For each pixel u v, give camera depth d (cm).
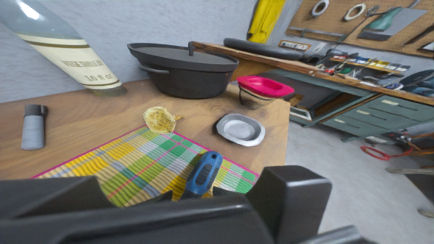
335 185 90.7
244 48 34.9
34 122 13.7
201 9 33.5
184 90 22.3
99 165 11.7
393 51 98.2
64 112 17.1
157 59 15.8
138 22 23.6
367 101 97.8
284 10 97.2
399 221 76.4
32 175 10.3
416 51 91.8
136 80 30.8
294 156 108.9
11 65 15.5
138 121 18.1
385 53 101.0
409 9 77.6
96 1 17.9
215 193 9.2
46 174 10.3
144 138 15.3
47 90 19.4
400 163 127.3
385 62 102.0
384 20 67.6
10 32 14.2
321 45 115.7
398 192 95.3
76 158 11.8
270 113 28.1
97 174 11.0
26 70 16.7
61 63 15.2
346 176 99.8
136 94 24.8
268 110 29.3
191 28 34.7
